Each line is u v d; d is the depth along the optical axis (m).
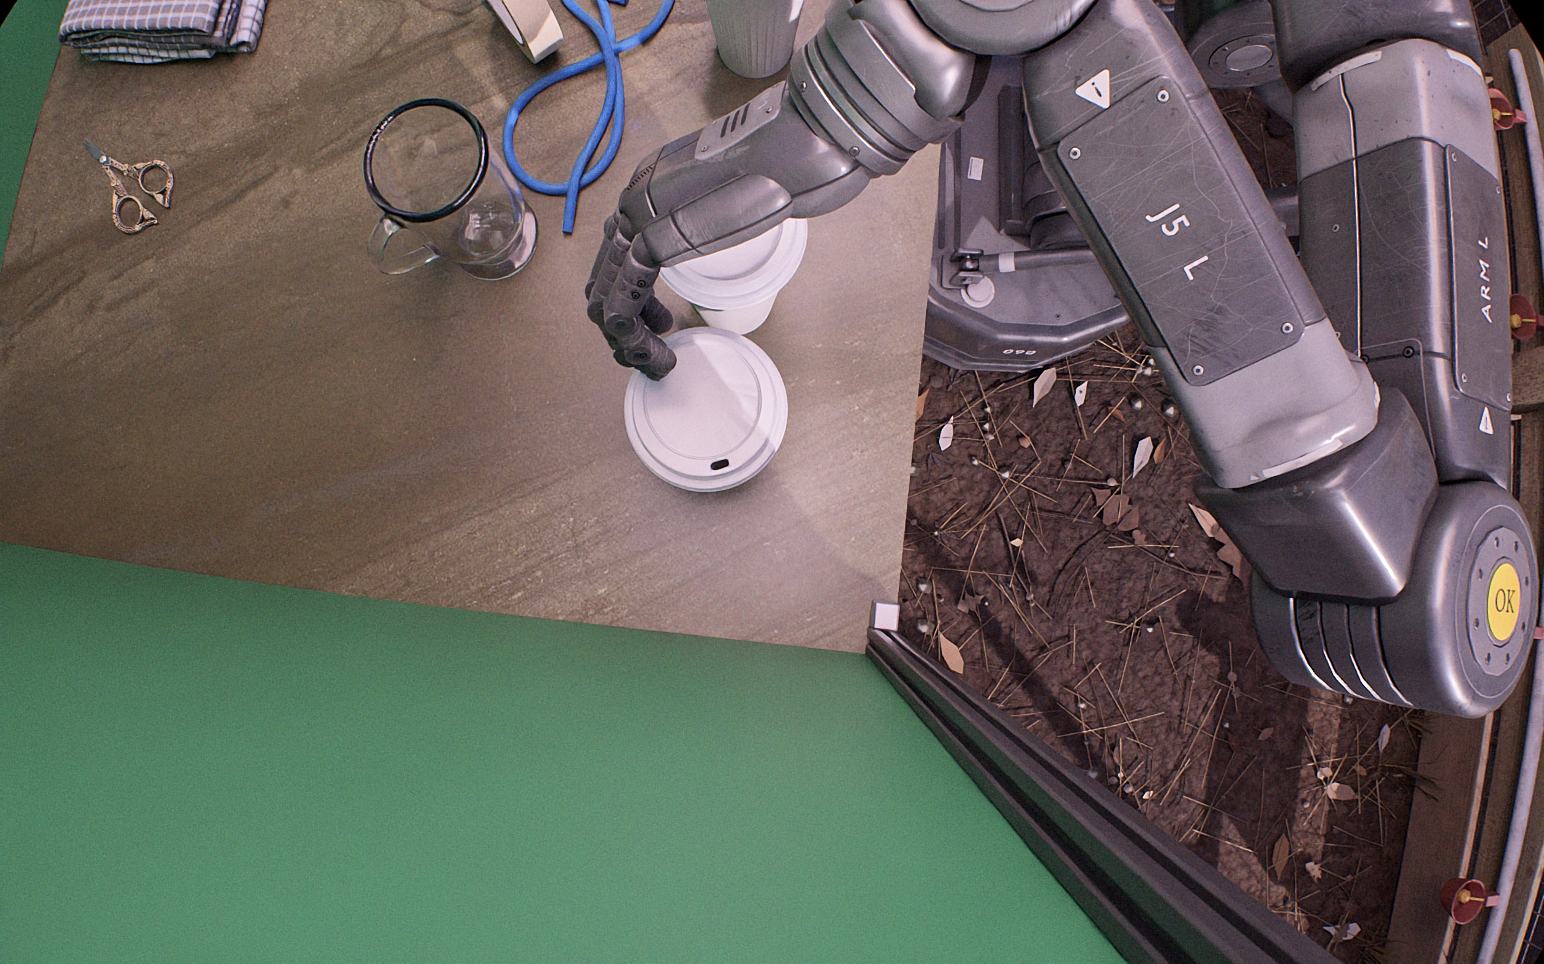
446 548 0.561
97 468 0.563
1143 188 0.241
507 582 0.560
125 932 0.114
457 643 0.424
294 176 0.571
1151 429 1.312
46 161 0.573
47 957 0.100
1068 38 0.229
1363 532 0.254
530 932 0.141
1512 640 0.267
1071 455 1.311
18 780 0.159
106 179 0.572
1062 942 0.157
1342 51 0.303
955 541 1.305
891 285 0.567
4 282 0.569
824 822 0.218
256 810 0.174
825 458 0.563
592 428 0.564
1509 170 1.117
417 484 0.562
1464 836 1.139
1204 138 0.226
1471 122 0.282
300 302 0.567
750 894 0.169
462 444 0.563
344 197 0.570
